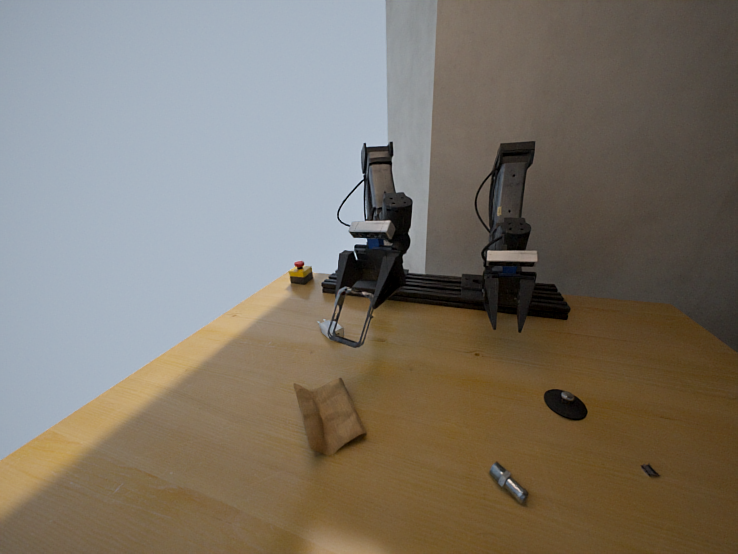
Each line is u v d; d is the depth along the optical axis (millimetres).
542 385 541
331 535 340
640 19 653
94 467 433
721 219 759
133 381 606
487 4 727
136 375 623
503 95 798
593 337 669
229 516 364
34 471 432
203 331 777
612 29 674
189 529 353
